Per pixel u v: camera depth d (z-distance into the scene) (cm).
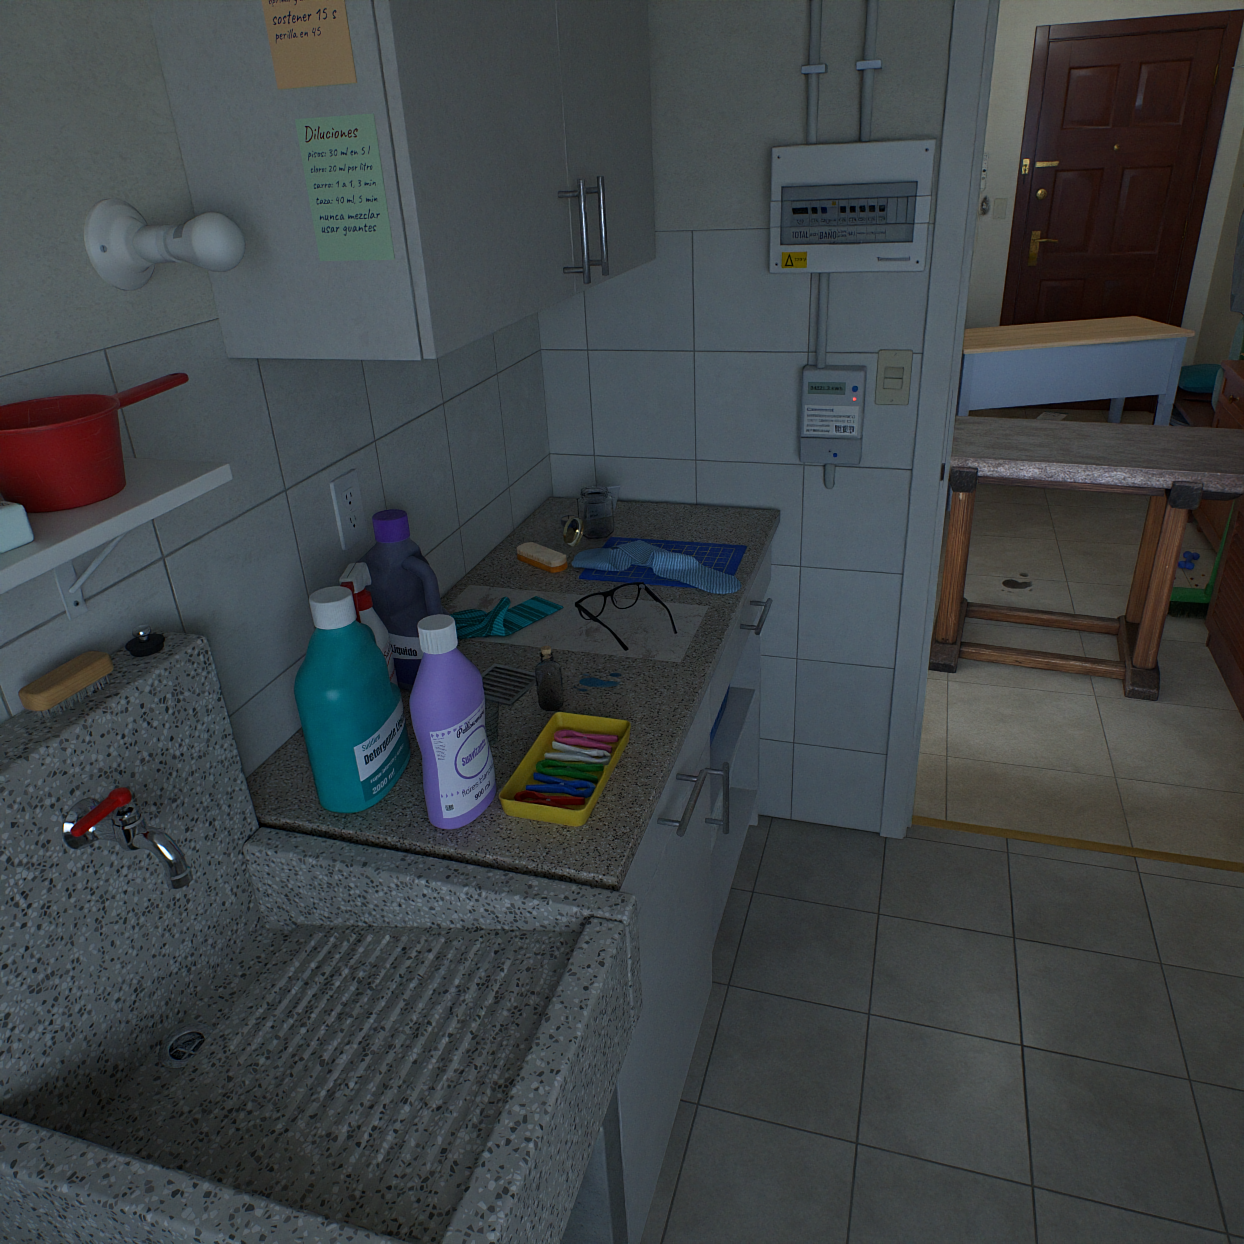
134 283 106.6
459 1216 77.5
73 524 83.3
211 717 114.2
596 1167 123.8
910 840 249.6
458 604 181.8
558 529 214.8
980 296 591.6
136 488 91.7
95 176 102.0
